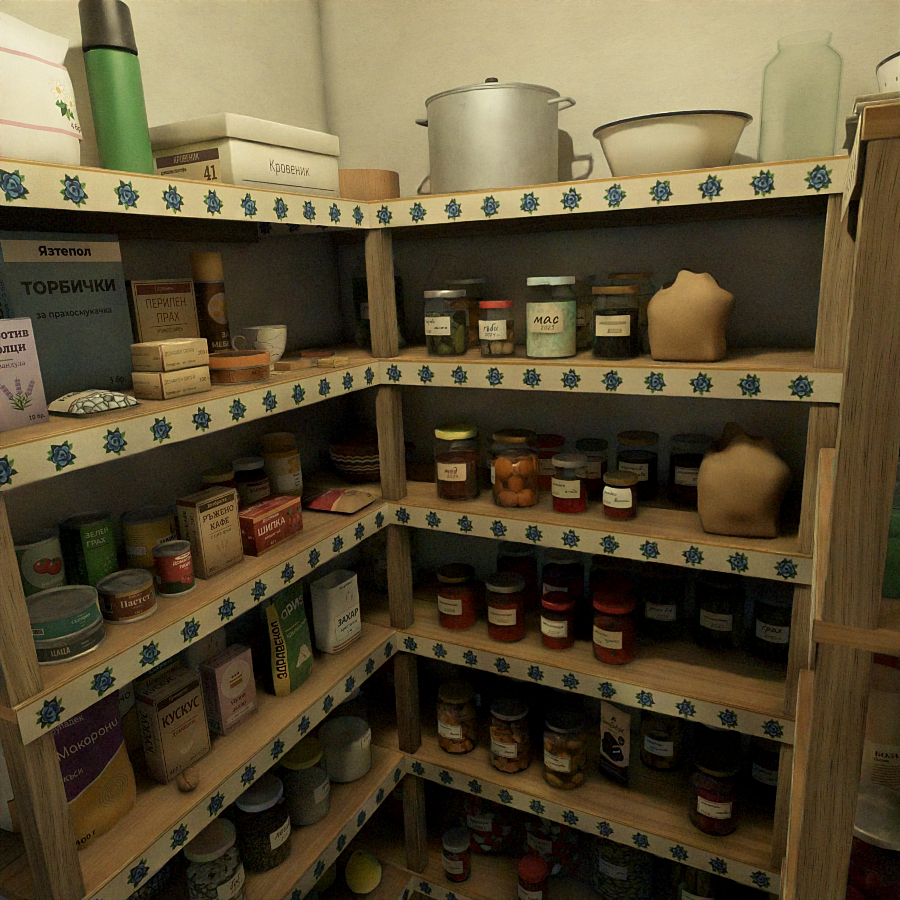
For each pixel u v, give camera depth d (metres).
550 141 1.277
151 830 1.014
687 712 1.289
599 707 1.720
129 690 1.166
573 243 1.481
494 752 1.554
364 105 1.623
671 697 1.297
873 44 1.176
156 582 1.125
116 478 1.240
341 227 1.379
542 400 1.597
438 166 1.294
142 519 1.178
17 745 0.818
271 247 1.540
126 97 1.036
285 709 1.286
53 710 0.844
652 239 1.407
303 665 1.361
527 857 1.626
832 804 0.598
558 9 1.385
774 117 1.264
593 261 1.471
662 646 1.447
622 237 1.433
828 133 1.233
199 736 1.151
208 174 1.116
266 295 1.538
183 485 1.375
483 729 1.714
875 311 0.500
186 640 1.020
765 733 1.231
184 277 1.338
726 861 1.325
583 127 1.416
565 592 1.467
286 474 1.478
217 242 1.403
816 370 1.060
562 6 1.380
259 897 1.273
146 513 1.205
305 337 1.666
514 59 1.446
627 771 1.497
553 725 1.482
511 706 1.556
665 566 1.477
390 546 1.519
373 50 1.581
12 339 0.835
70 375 1.043
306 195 1.177
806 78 1.228
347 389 1.323
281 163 1.176
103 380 1.094
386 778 1.568
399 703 1.616
